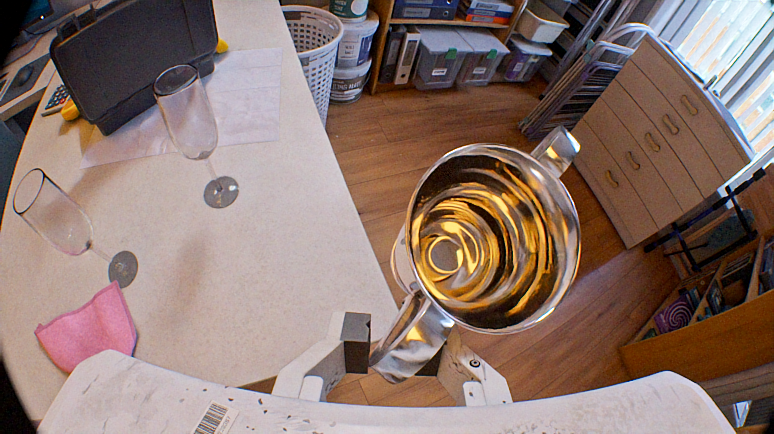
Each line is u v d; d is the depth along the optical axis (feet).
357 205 4.318
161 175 1.374
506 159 0.365
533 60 5.699
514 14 4.892
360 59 4.536
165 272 1.160
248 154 1.552
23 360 0.658
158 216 1.270
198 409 0.185
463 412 0.217
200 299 1.152
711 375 2.400
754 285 2.186
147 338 1.001
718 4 2.853
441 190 0.391
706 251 4.400
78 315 0.909
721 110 2.877
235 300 1.191
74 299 0.941
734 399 1.894
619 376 3.777
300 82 1.899
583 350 3.905
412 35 4.469
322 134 1.716
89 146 1.327
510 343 3.780
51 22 1.933
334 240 1.426
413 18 4.360
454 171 0.370
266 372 1.082
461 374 0.301
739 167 2.670
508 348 3.741
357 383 3.200
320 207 1.493
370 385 3.218
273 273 1.288
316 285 1.307
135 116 1.475
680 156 3.603
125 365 0.199
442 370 0.333
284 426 0.190
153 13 1.056
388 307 1.327
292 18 4.383
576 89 4.374
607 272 4.691
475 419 0.209
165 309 1.085
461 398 0.267
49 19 1.874
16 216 0.955
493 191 0.425
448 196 0.435
